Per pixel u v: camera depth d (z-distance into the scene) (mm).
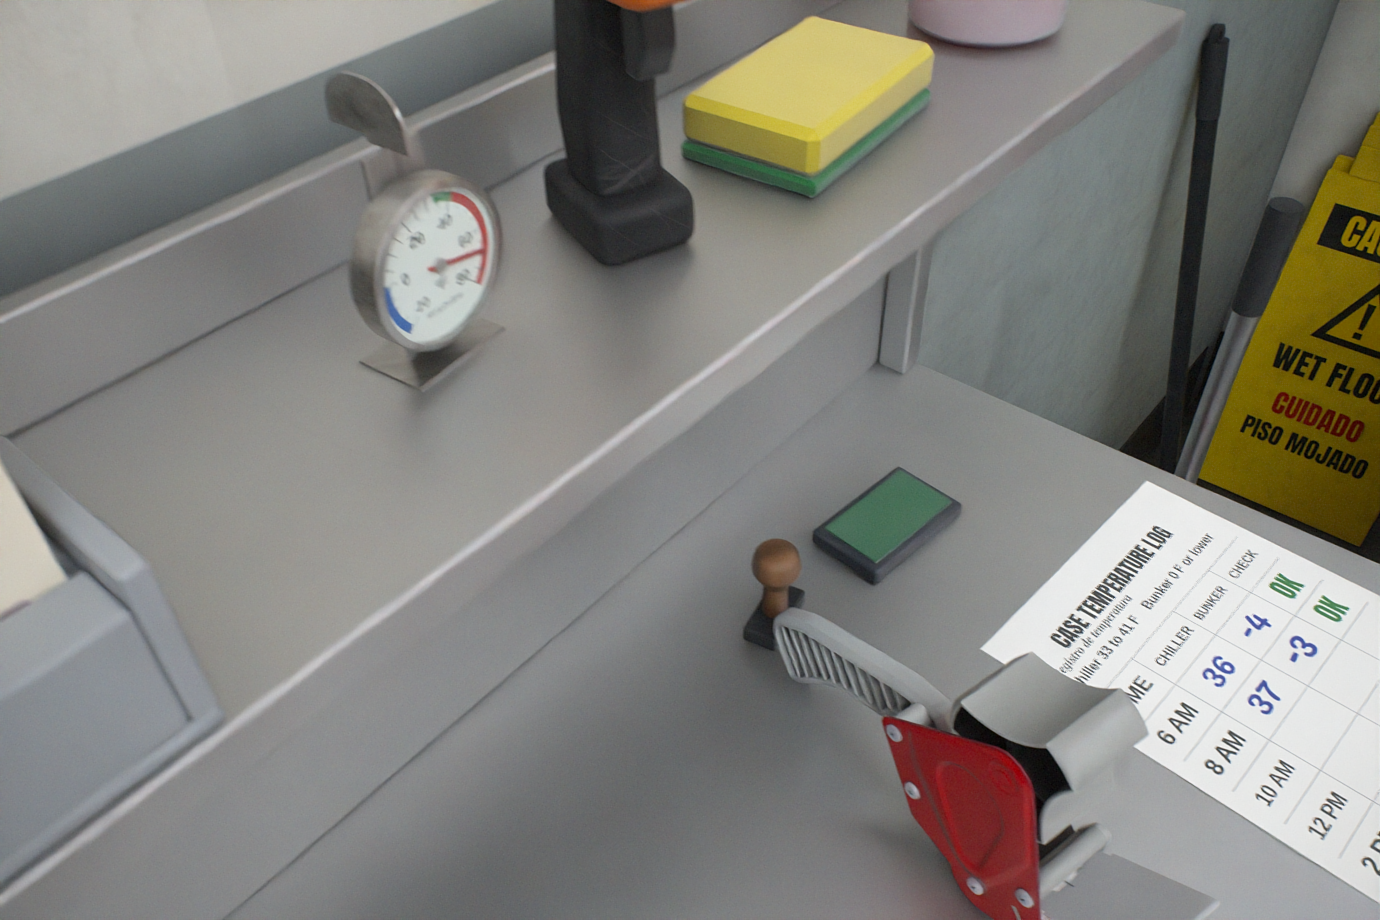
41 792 260
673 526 751
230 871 557
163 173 418
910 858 585
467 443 374
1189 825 595
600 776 624
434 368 402
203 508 354
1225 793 607
